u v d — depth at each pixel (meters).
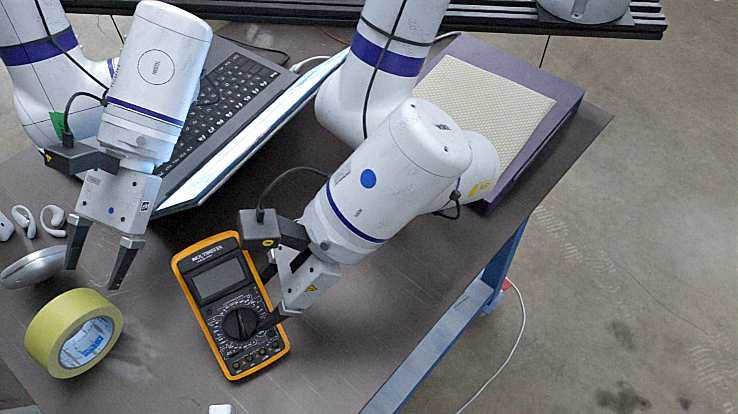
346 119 0.742
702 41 2.505
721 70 2.393
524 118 0.992
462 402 1.592
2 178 0.982
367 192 0.589
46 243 0.903
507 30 1.194
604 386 1.615
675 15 2.616
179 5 1.212
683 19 2.598
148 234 0.911
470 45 1.113
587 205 1.988
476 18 1.176
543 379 1.629
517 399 1.596
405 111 0.564
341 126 0.752
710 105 2.272
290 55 1.167
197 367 0.782
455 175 0.576
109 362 0.787
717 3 2.667
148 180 0.725
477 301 1.513
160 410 0.748
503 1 1.207
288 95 0.948
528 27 1.188
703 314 1.742
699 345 1.684
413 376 1.396
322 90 0.761
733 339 1.694
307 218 0.650
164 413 0.746
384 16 0.671
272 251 0.753
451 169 0.563
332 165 0.993
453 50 1.104
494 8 1.188
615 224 1.940
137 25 0.703
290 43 1.189
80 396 0.760
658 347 1.682
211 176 0.771
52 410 0.749
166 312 0.831
